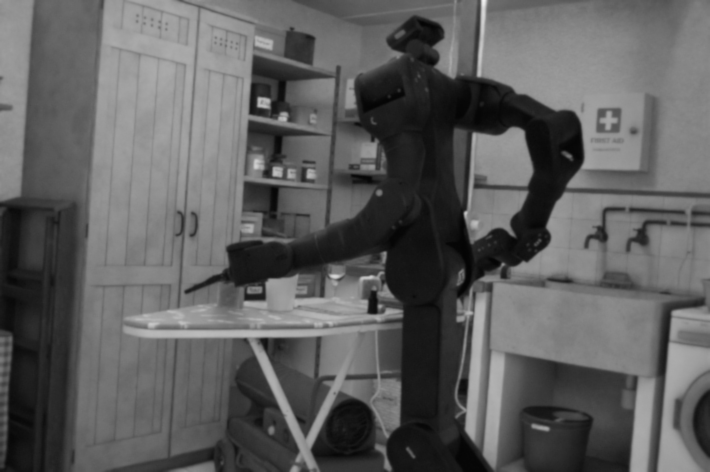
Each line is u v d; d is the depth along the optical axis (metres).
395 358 4.582
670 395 3.295
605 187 4.080
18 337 3.306
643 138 3.847
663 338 3.356
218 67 3.536
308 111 4.201
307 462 2.166
